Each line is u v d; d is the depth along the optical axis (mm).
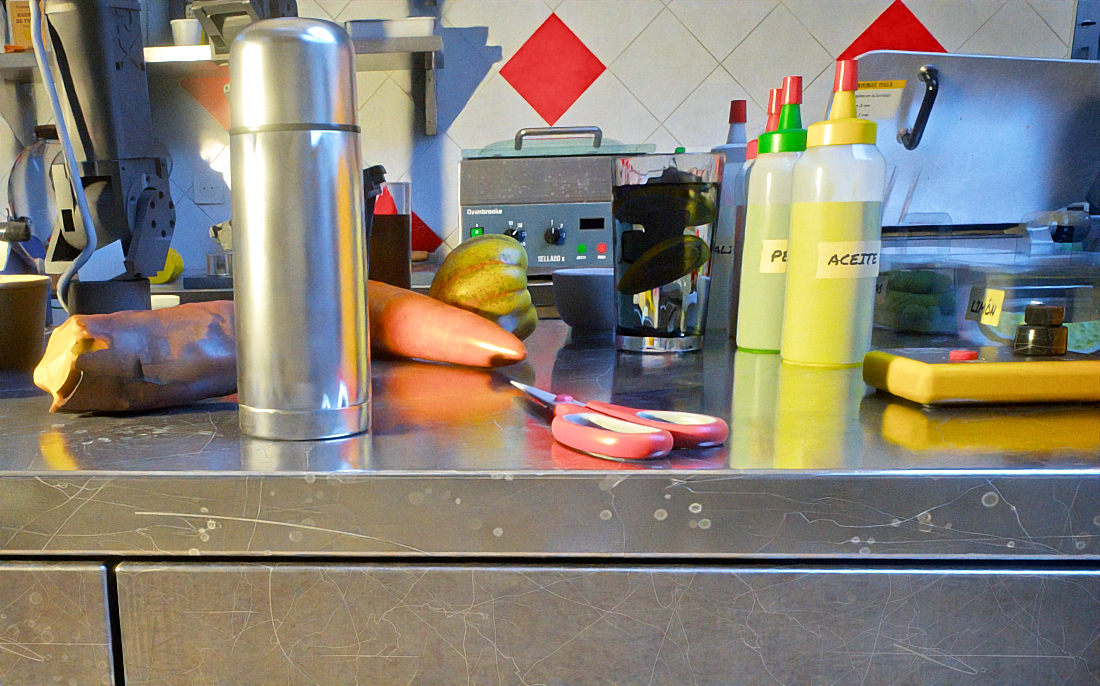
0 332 847
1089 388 581
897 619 468
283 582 490
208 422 602
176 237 3059
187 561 499
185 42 2652
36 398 702
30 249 1140
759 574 469
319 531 485
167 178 823
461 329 781
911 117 1923
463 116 2912
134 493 488
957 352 598
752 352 843
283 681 502
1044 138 1939
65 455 525
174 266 2593
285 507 483
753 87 2830
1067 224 2057
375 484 477
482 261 849
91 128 775
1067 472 450
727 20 2797
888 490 457
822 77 2809
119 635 517
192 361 635
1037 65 1837
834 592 468
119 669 517
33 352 887
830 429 542
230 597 494
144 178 793
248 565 492
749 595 472
